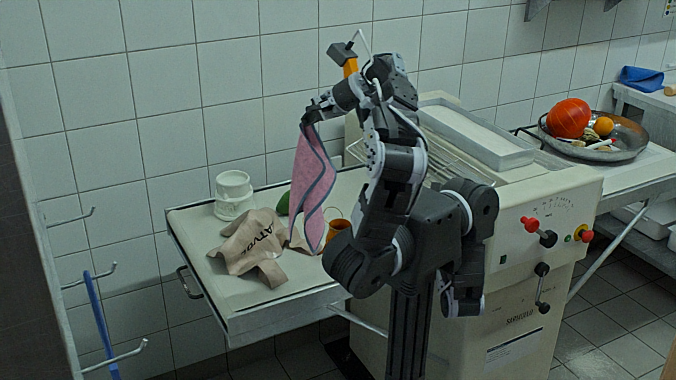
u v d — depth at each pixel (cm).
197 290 222.7
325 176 125.2
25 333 49.2
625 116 285.7
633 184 199.8
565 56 260.0
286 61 200.5
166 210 181.9
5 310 47.6
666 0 274.9
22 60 163.7
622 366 251.0
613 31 267.4
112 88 178.1
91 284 73.3
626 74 281.2
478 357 184.6
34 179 178.6
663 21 280.5
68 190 184.8
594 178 169.1
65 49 167.6
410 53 222.0
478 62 238.8
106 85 177.0
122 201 194.5
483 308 132.6
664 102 260.2
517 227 161.6
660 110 263.8
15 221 45.0
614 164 212.2
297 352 256.6
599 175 170.1
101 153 184.8
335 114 117.9
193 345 232.6
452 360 186.2
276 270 152.2
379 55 109.5
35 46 163.8
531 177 169.2
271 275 150.6
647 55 285.4
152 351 224.9
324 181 125.0
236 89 196.5
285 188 194.8
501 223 157.8
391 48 217.3
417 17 216.8
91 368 61.3
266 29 192.6
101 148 184.1
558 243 173.5
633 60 282.1
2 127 41.9
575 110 218.8
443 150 188.6
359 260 105.3
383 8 208.9
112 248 199.8
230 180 180.3
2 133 42.0
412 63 224.3
